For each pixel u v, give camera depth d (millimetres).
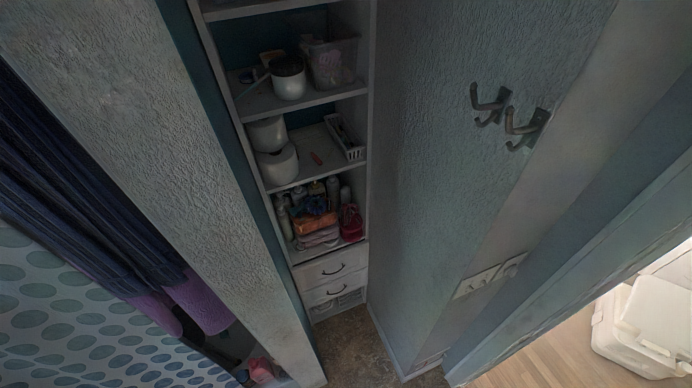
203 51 582
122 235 541
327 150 1038
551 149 415
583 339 1731
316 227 1204
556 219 657
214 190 422
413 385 1608
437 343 1208
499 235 582
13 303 609
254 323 766
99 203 486
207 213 447
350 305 1892
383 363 1686
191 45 407
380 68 736
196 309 821
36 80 263
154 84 301
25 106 382
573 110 365
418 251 870
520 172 430
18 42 242
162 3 281
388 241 1105
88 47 261
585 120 395
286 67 696
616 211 545
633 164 497
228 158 401
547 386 1581
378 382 1624
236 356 1673
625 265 560
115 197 505
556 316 759
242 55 891
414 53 583
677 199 446
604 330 1604
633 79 370
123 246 565
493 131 454
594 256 598
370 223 1259
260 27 858
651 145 466
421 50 559
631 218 513
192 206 427
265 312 747
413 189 774
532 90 372
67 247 546
